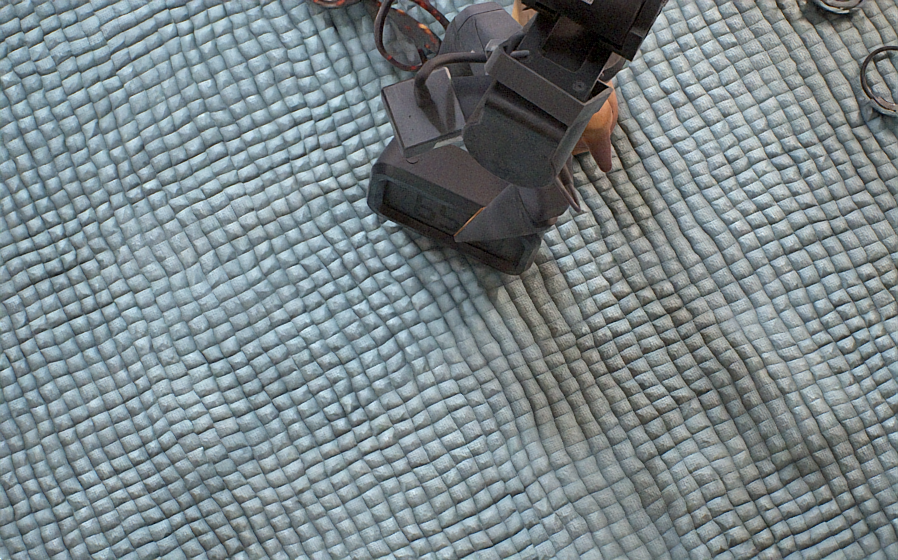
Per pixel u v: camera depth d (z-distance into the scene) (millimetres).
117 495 1129
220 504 1122
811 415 1126
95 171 1160
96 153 1162
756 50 1178
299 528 1126
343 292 1150
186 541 1125
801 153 1166
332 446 1135
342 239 1155
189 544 1125
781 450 1130
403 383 1141
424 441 1136
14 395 1137
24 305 1149
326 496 1130
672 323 1145
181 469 1124
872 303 1151
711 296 1150
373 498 1130
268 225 1156
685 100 1171
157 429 1127
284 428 1136
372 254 1153
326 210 1159
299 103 1170
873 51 1167
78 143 1164
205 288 1149
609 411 1139
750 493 1130
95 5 1178
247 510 1124
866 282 1153
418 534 1125
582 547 1118
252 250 1153
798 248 1157
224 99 1169
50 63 1173
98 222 1155
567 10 803
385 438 1135
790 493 1132
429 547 1123
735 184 1163
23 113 1166
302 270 1152
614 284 1150
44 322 1146
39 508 1125
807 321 1151
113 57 1172
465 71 1009
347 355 1143
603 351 1144
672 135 1168
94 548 1123
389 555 1124
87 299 1147
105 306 1145
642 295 1148
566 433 1136
